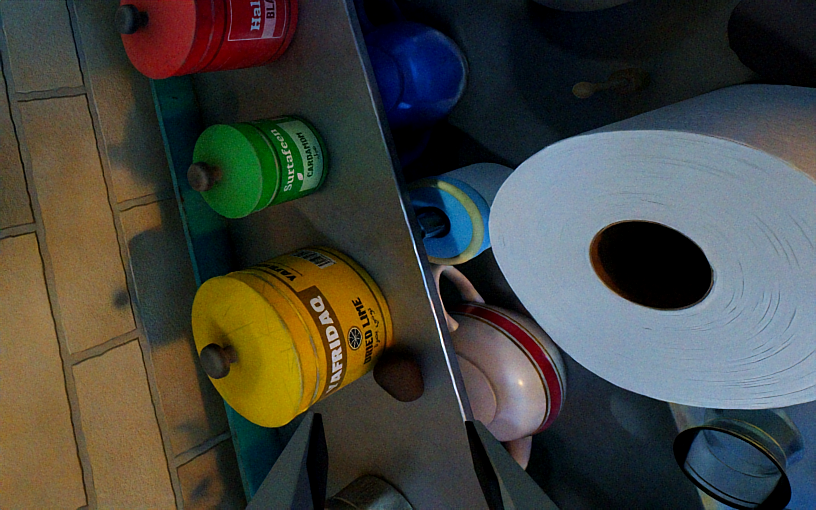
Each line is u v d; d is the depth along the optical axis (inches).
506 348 19.61
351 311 15.76
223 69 18.24
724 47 16.33
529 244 11.71
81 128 22.24
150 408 20.98
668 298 10.42
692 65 16.93
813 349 8.59
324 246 18.25
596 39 18.80
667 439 18.44
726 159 9.16
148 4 16.86
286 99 18.88
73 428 19.43
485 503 14.80
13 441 18.40
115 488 19.67
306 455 5.89
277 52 18.41
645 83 17.51
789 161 8.68
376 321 16.07
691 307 9.70
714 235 9.37
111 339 20.85
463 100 22.62
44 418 19.04
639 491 19.23
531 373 19.19
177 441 21.21
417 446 16.27
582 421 20.41
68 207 21.21
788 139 9.57
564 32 19.53
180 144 21.84
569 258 11.15
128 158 22.99
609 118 18.76
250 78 20.15
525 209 11.69
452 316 21.35
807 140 9.76
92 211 21.65
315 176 17.43
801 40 13.59
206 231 21.50
